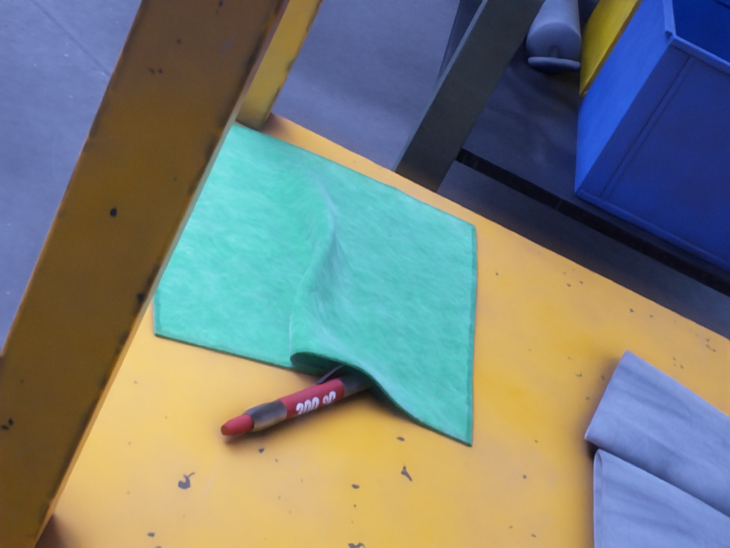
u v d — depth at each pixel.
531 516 0.821
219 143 0.515
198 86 0.495
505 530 0.800
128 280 0.539
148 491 0.700
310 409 0.800
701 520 0.861
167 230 0.525
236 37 0.484
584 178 1.217
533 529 0.812
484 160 1.204
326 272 0.906
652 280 1.636
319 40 1.770
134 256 0.533
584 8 1.668
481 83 1.127
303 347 0.830
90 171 0.519
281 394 0.810
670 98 1.168
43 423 0.579
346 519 0.748
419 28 1.953
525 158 1.242
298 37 1.010
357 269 0.953
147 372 0.773
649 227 1.227
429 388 0.877
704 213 1.214
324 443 0.791
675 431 0.931
